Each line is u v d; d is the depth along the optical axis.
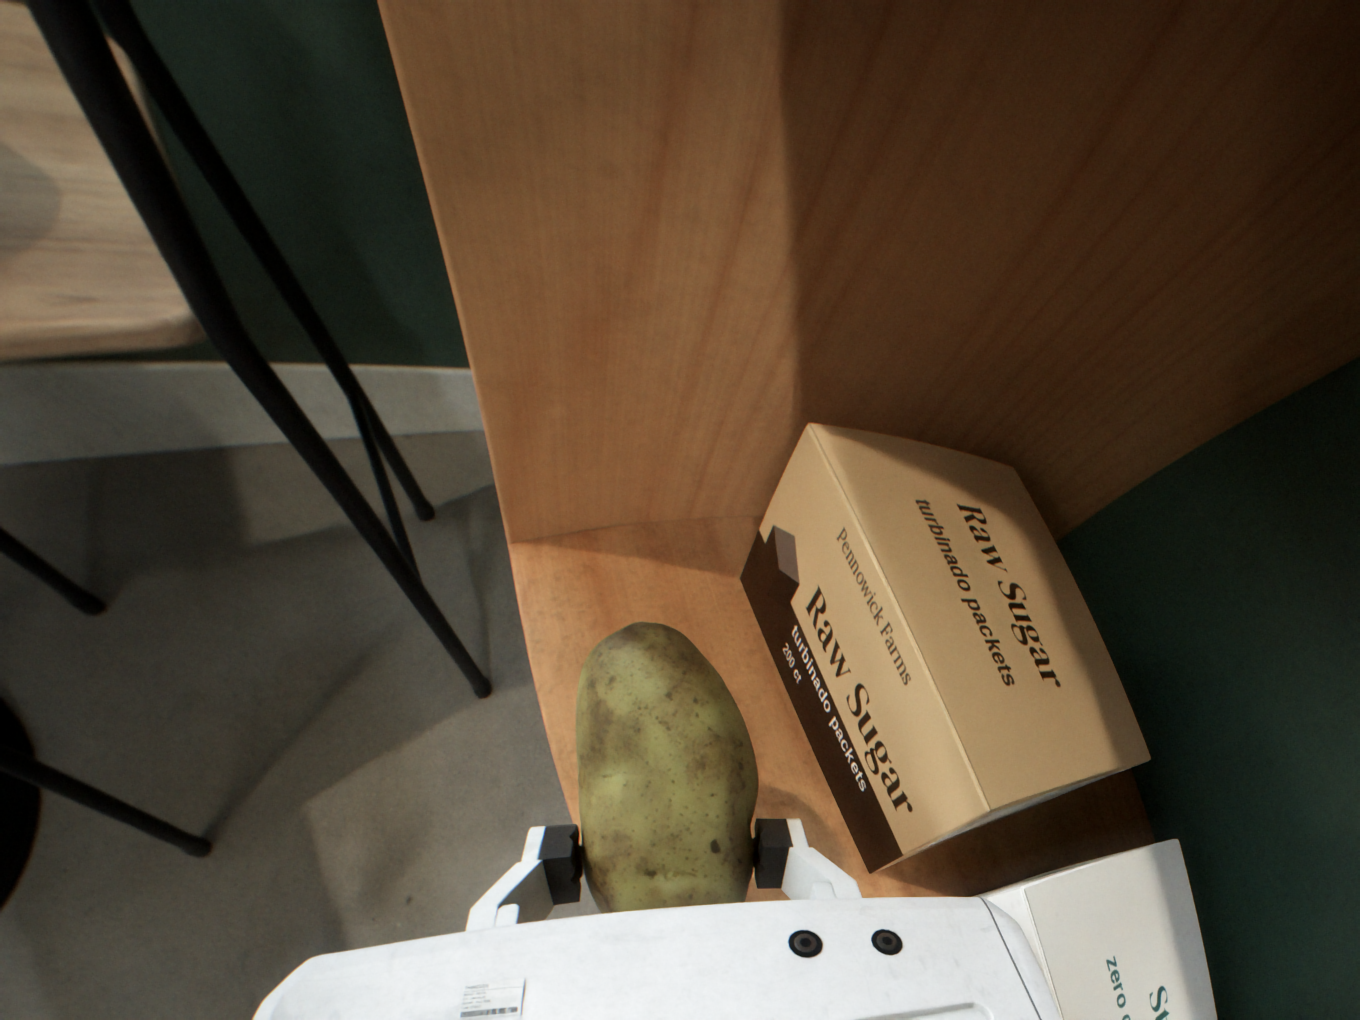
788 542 0.136
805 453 0.102
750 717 0.186
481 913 0.073
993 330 0.088
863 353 0.087
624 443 0.083
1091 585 0.302
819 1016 0.100
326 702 0.203
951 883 0.264
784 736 0.198
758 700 0.187
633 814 0.098
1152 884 0.218
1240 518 0.204
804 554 0.135
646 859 0.105
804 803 0.208
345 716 0.226
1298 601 0.217
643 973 0.083
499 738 0.392
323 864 0.243
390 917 0.320
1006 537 0.156
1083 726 0.187
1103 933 0.195
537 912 0.094
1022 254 0.055
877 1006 0.108
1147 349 0.104
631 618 0.140
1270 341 0.092
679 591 0.151
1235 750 0.308
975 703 0.150
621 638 0.077
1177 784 0.355
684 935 0.092
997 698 0.156
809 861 0.133
